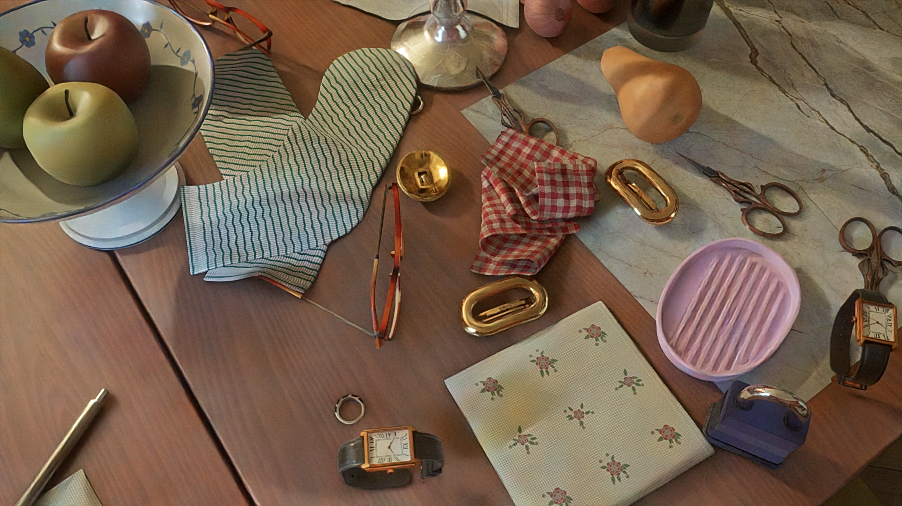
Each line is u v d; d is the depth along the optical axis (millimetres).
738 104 737
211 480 560
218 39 789
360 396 592
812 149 708
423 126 728
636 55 714
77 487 557
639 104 670
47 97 547
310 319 626
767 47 774
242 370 604
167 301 635
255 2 817
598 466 554
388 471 495
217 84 752
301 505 550
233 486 558
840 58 766
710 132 720
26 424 583
